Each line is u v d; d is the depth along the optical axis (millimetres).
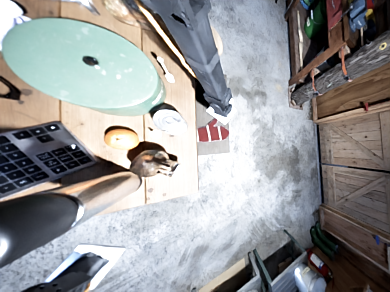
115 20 317
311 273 1006
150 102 310
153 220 830
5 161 220
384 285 1307
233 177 1181
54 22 219
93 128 286
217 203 1081
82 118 278
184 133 393
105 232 707
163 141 361
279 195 1521
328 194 1946
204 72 229
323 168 2033
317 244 1752
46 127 247
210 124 687
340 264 1574
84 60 227
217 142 718
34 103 245
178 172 378
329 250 1601
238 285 1147
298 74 1551
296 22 1635
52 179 246
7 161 221
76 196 169
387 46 830
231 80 1226
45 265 594
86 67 236
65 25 226
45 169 242
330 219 1937
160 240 845
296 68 1581
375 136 1395
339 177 1792
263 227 1354
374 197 1424
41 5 256
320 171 2086
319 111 2051
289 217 1603
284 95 1679
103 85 248
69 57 226
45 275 592
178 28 156
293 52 1622
